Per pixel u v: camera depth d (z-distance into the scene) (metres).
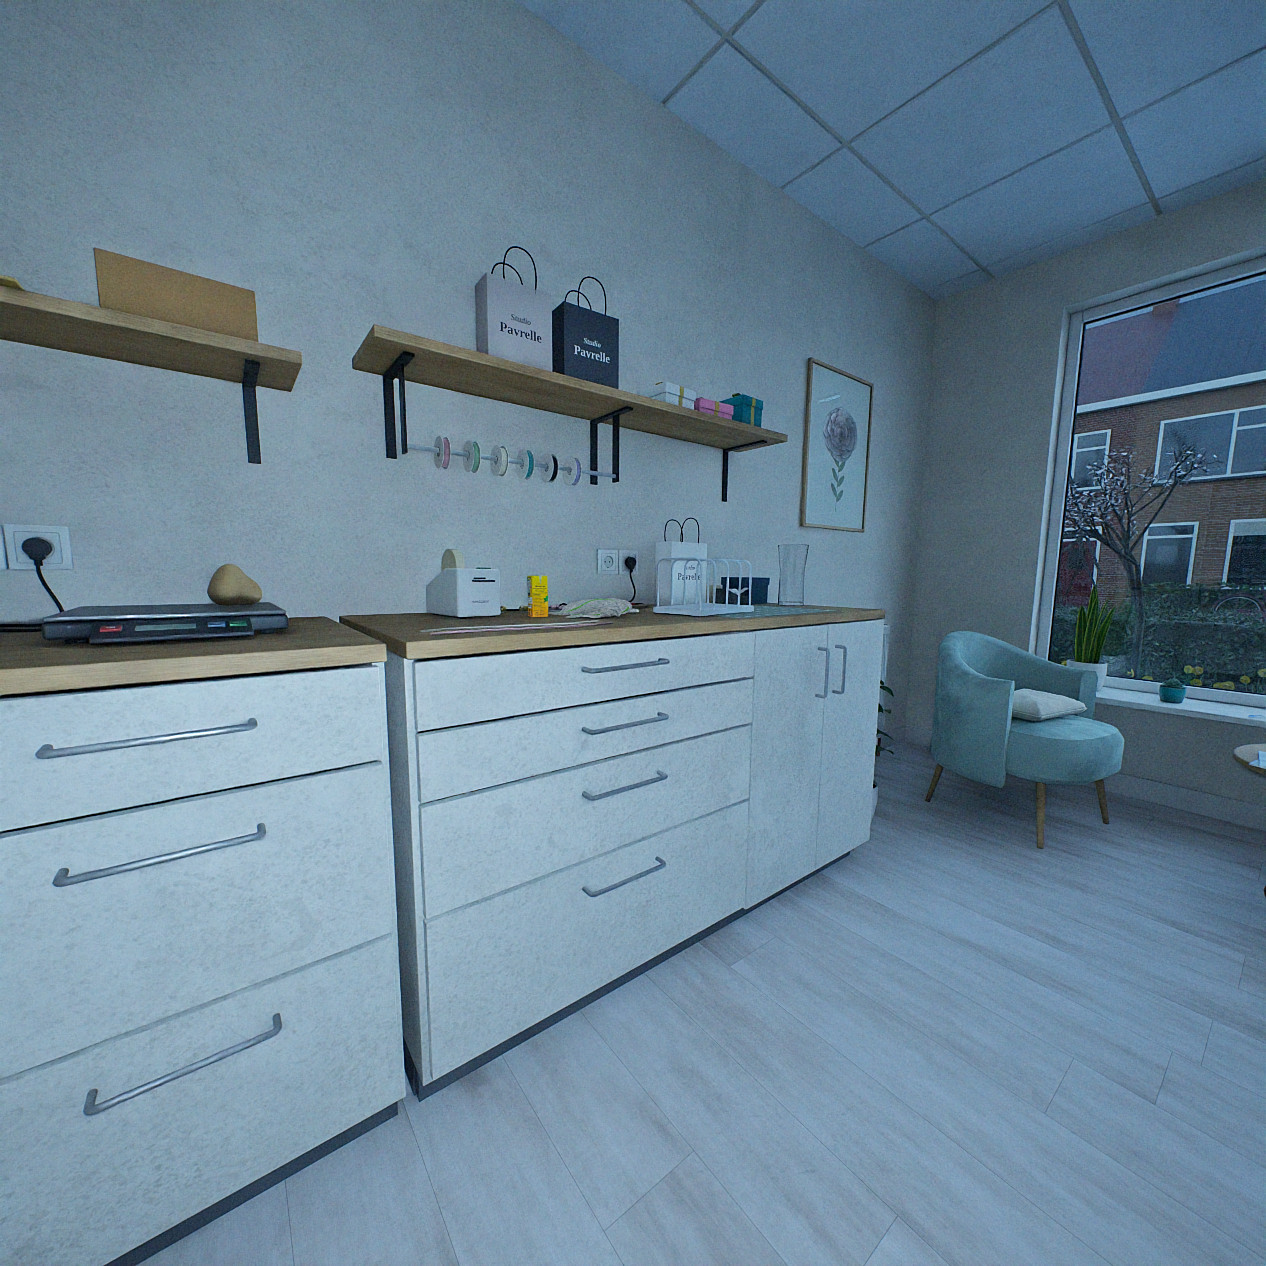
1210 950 1.463
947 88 1.692
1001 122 1.817
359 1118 0.888
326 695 0.794
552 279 1.592
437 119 1.359
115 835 0.667
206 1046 0.748
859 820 1.822
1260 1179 0.906
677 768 1.260
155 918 0.699
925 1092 1.053
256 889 0.765
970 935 1.515
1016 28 1.515
